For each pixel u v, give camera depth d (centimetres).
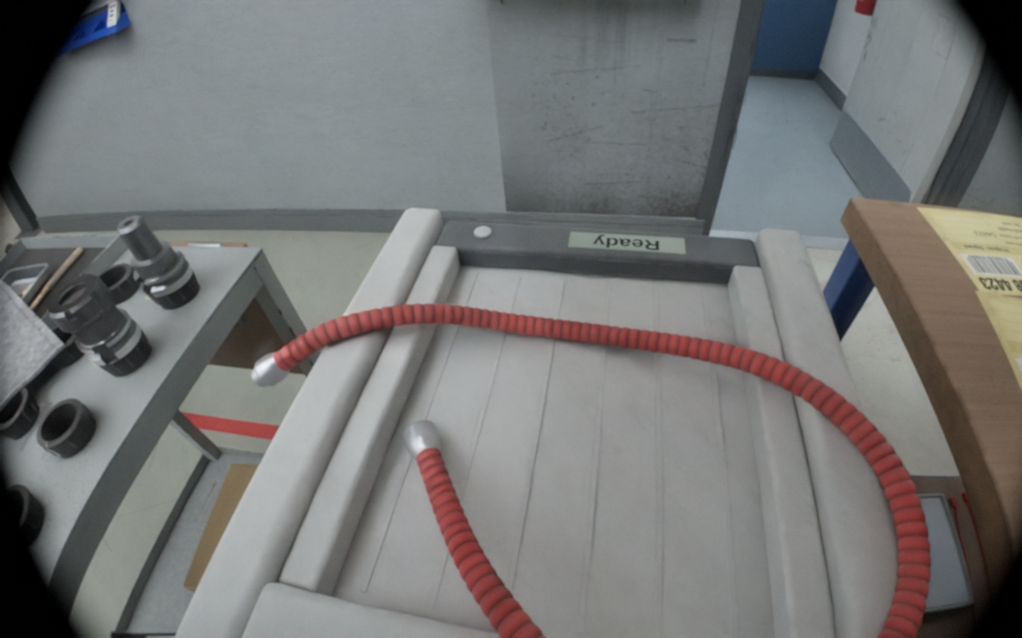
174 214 214.0
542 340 36.9
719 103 148.1
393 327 35.4
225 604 21.3
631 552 25.9
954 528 79.9
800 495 24.9
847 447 25.3
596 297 39.8
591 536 26.5
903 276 42.9
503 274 42.5
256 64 156.6
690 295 39.4
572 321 36.0
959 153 146.2
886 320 156.3
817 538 23.2
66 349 47.7
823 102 283.4
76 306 40.3
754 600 23.6
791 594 21.5
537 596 24.6
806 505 24.4
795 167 227.9
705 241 40.5
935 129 154.3
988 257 44.3
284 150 182.6
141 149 188.6
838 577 21.2
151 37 150.3
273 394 149.4
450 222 44.5
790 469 25.9
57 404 41.9
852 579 20.6
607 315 38.2
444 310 34.4
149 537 117.4
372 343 33.0
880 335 151.9
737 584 24.2
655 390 33.0
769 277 36.1
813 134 252.4
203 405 147.6
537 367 35.1
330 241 204.7
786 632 20.8
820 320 31.8
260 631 20.5
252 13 143.1
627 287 40.5
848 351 148.3
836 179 219.4
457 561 22.6
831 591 21.5
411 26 142.9
